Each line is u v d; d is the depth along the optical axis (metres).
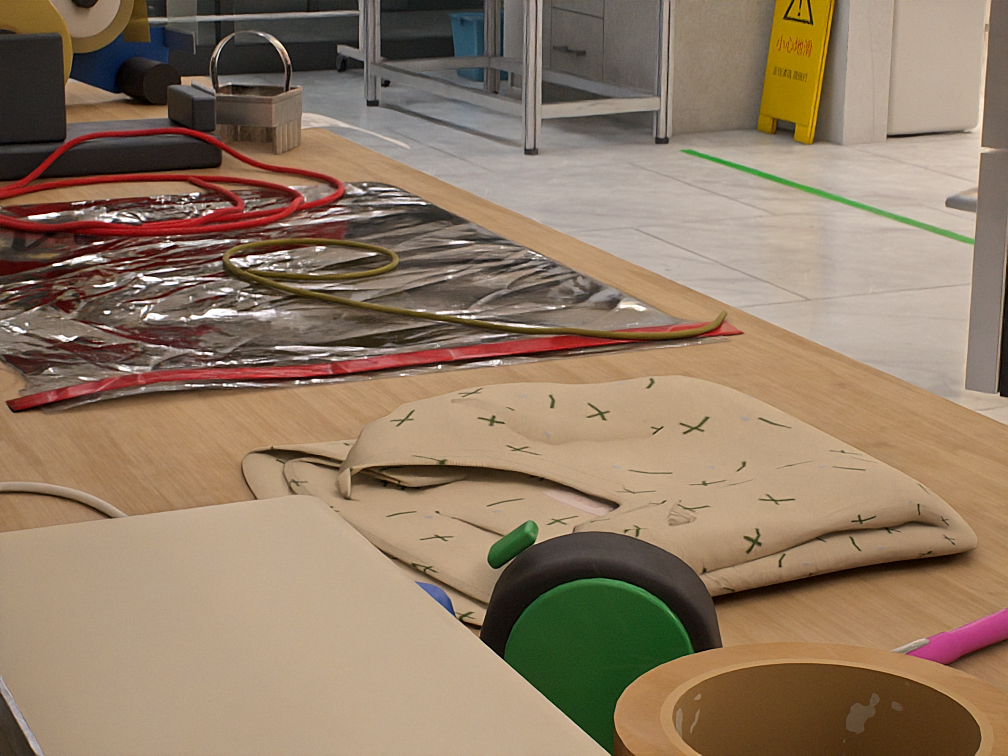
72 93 1.943
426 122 6.710
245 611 0.376
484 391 0.923
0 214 1.381
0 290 1.199
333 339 1.104
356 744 0.325
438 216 1.411
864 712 0.581
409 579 0.394
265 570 0.395
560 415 0.899
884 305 4.421
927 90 6.467
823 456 0.852
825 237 5.072
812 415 0.979
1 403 0.988
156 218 1.396
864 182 5.767
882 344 4.116
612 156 6.134
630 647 0.606
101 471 0.893
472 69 7.617
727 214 5.331
